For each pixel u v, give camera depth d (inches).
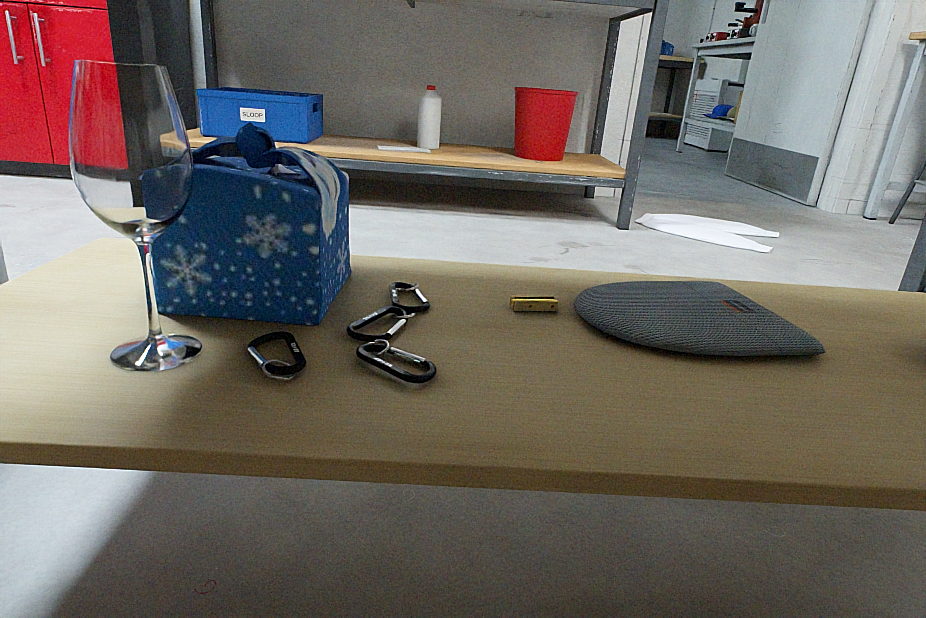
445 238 76.40
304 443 16.00
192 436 15.92
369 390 18.86
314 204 21.34
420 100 94.22
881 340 26.16
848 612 25.16
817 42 119.99
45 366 18.75
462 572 25.62
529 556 26.76
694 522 29.69
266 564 25.23
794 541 28.95
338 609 23.43
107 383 18.08
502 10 101.94
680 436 17.71
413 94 106.61
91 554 25.04
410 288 26.82
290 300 22.73
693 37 252.63
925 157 103.49
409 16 102.05
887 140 110.78
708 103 218.26
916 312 30.11
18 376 18.08
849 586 26.52
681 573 26.50
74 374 18.43
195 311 23.02
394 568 25.55
